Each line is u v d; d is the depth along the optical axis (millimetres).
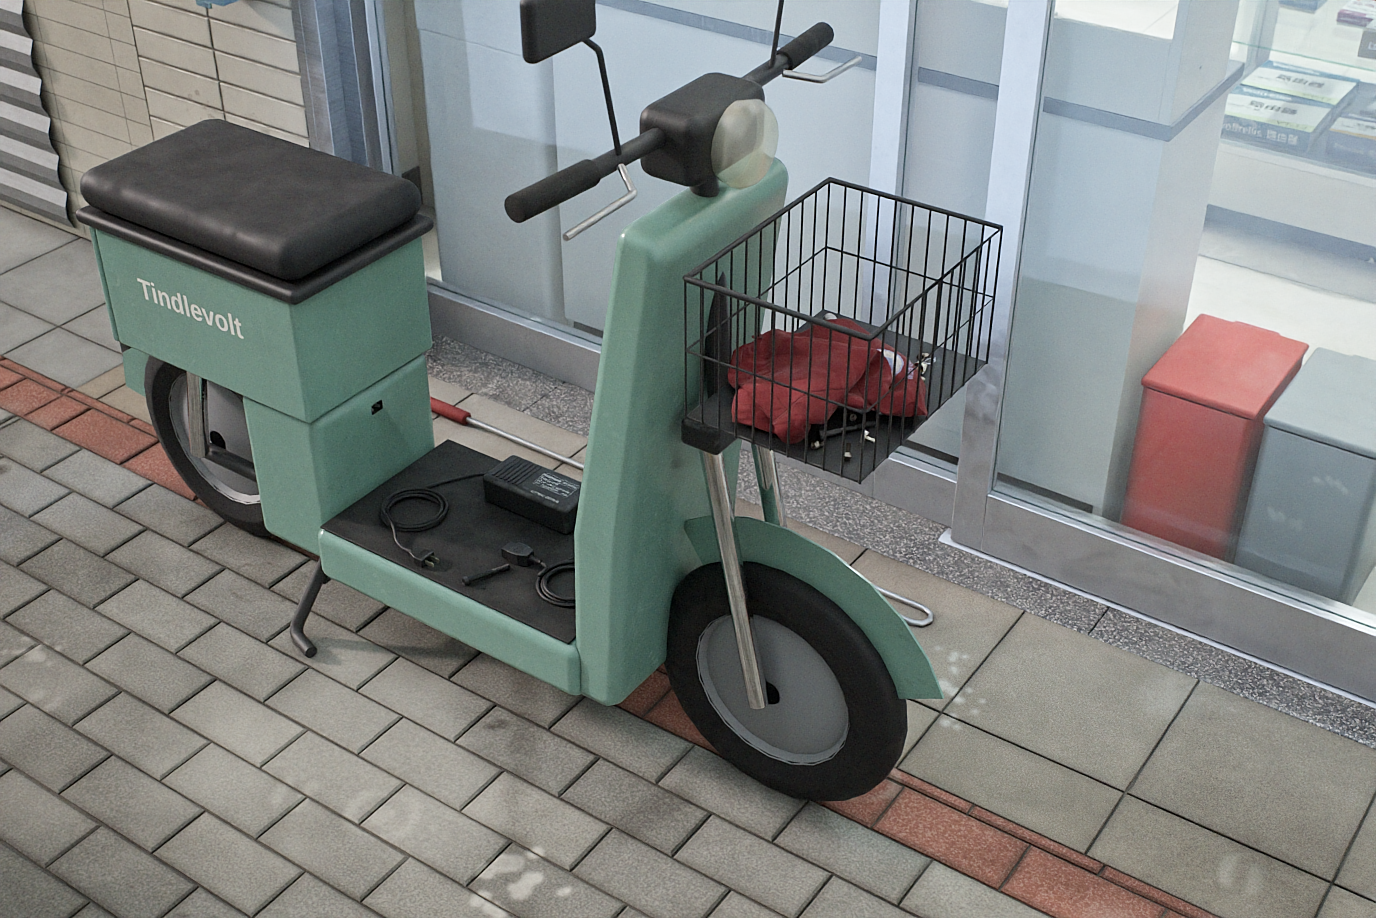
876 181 2779
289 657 2754
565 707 2651
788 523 3050
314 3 3144
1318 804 2477
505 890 2346
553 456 3207
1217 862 2385
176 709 2658
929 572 2934
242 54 3345
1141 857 2393
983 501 2911
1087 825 2444
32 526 3048
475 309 3508
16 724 2623
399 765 2547
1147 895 2339
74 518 3068
